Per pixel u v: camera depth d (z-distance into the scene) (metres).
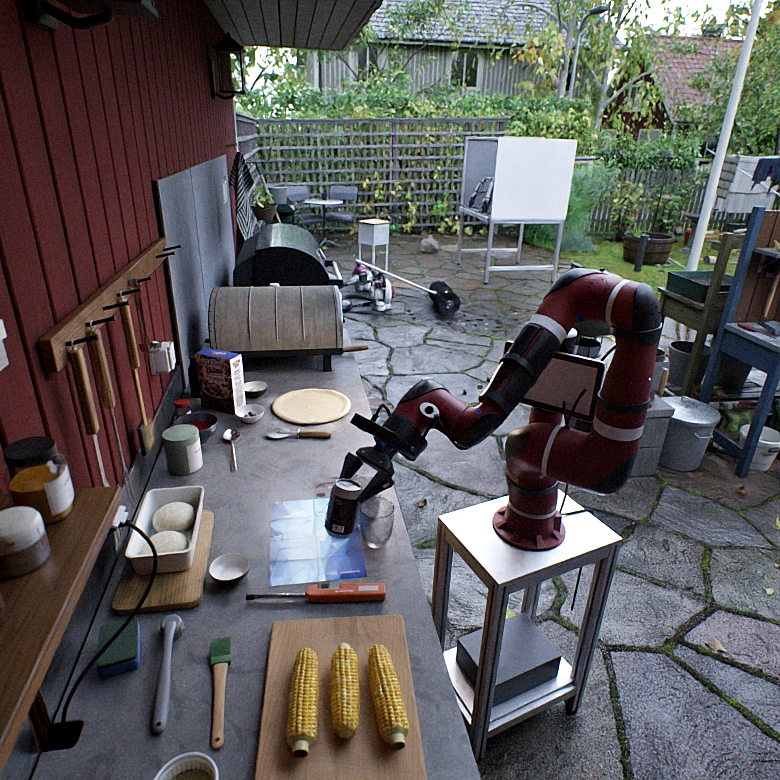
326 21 3.626
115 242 1.375
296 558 1.261
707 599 2.398
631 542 2.726
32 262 0.930
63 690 0.949
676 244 10.436
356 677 0.927
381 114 10.341
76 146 1.148
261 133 10.171
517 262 8.604
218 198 3.240
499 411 1.215
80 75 1.199
